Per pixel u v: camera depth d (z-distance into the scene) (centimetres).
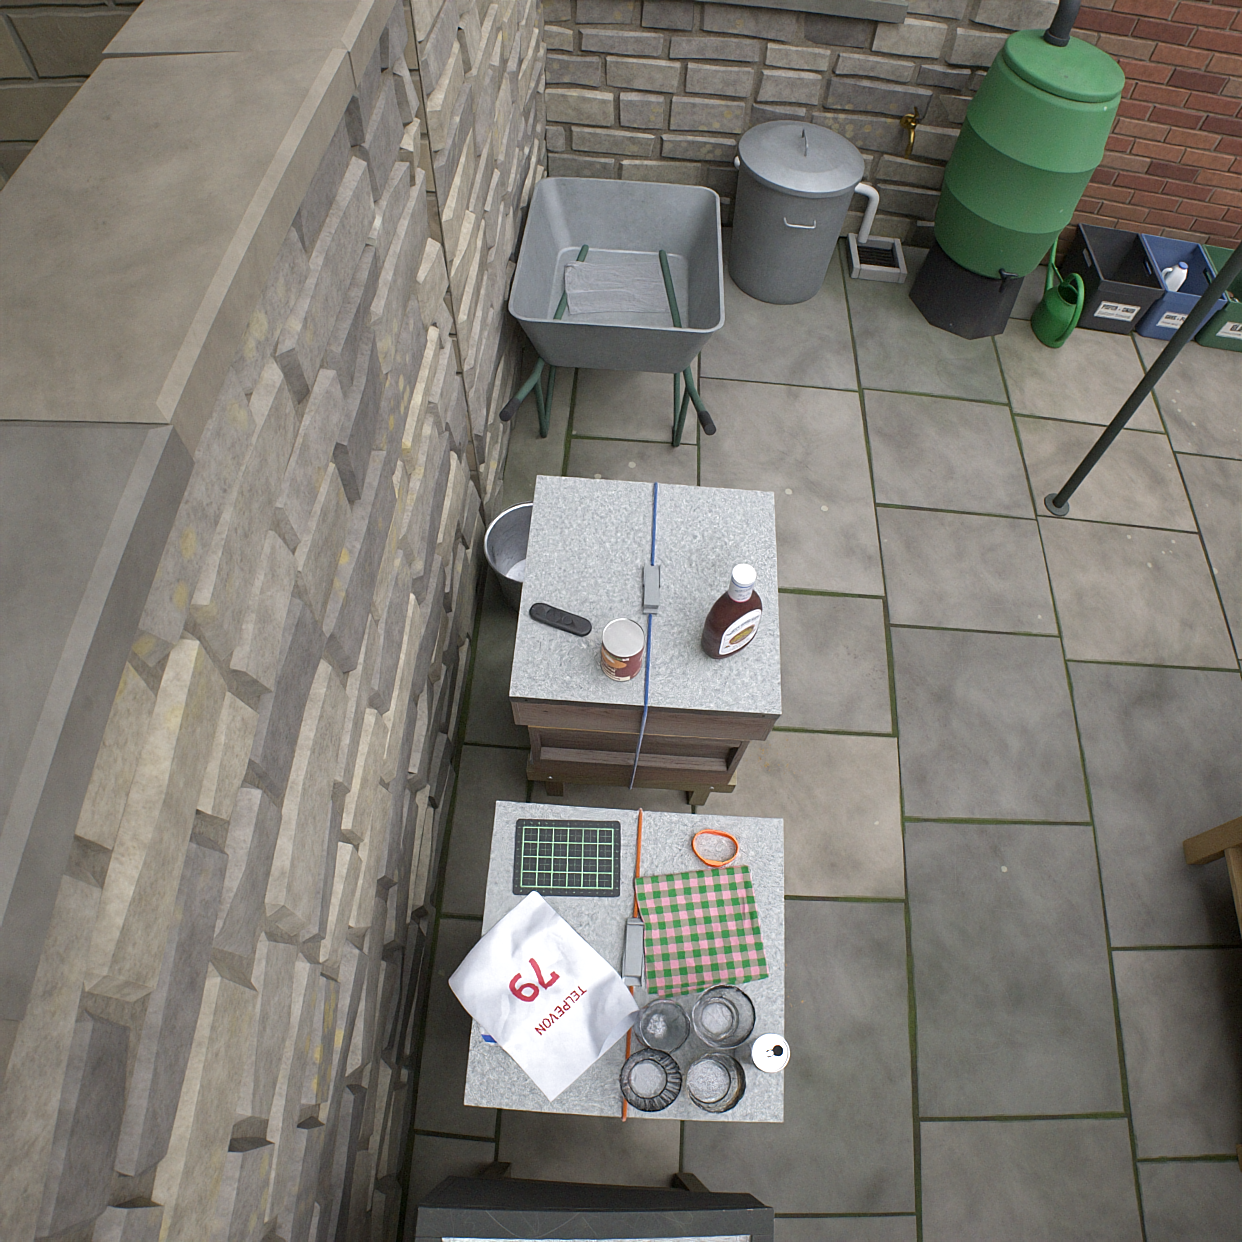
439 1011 210.9
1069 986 217.0
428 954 214.5
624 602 170.8
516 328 297.6
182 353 75.5
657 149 328.6
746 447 300.4
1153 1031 210.9
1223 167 304.8
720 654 162.4
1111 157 308.6
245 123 93.5
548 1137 197.4
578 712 165.9
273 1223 109.8
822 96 302.4
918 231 350.9
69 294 79.2
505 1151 195.3
